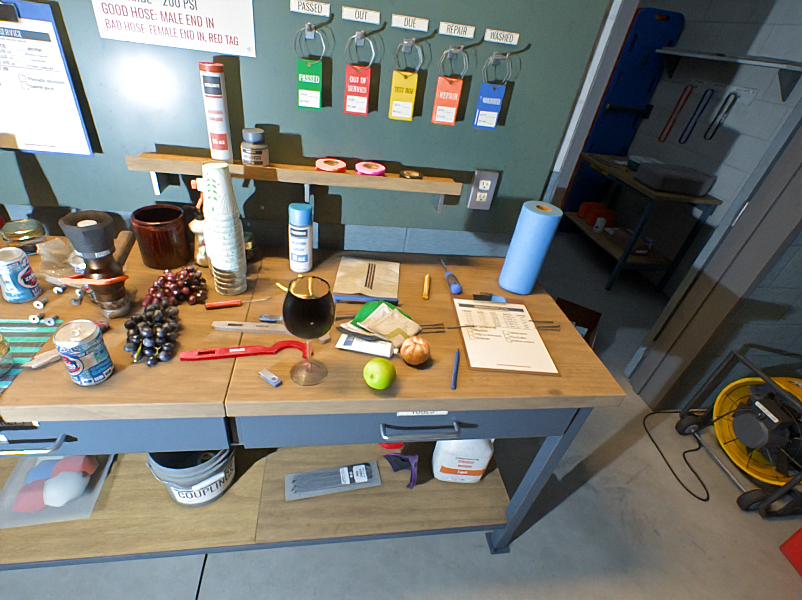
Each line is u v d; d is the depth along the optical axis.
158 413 0.770
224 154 1.028
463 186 1.241
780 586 1.498
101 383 0.776
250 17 0.925
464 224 1.320
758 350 1.974
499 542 1.443
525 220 1.128
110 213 1.170
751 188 1.691
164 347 0.837
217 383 0.812
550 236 1.133
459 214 1.296
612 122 3.513
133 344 0.811
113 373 0.800
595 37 1.045
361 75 0.993
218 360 0.863
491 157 1.198
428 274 1.253
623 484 1.769
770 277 1.684
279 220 1.251
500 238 1.396
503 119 1.137
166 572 1.292
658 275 3.339
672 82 3.250
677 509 1.703
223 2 0.903
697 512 1.704
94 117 1.004
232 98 1.019
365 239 1.329
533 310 1.180
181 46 0.940
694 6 3.071
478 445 1.349
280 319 0.986
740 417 1.773
